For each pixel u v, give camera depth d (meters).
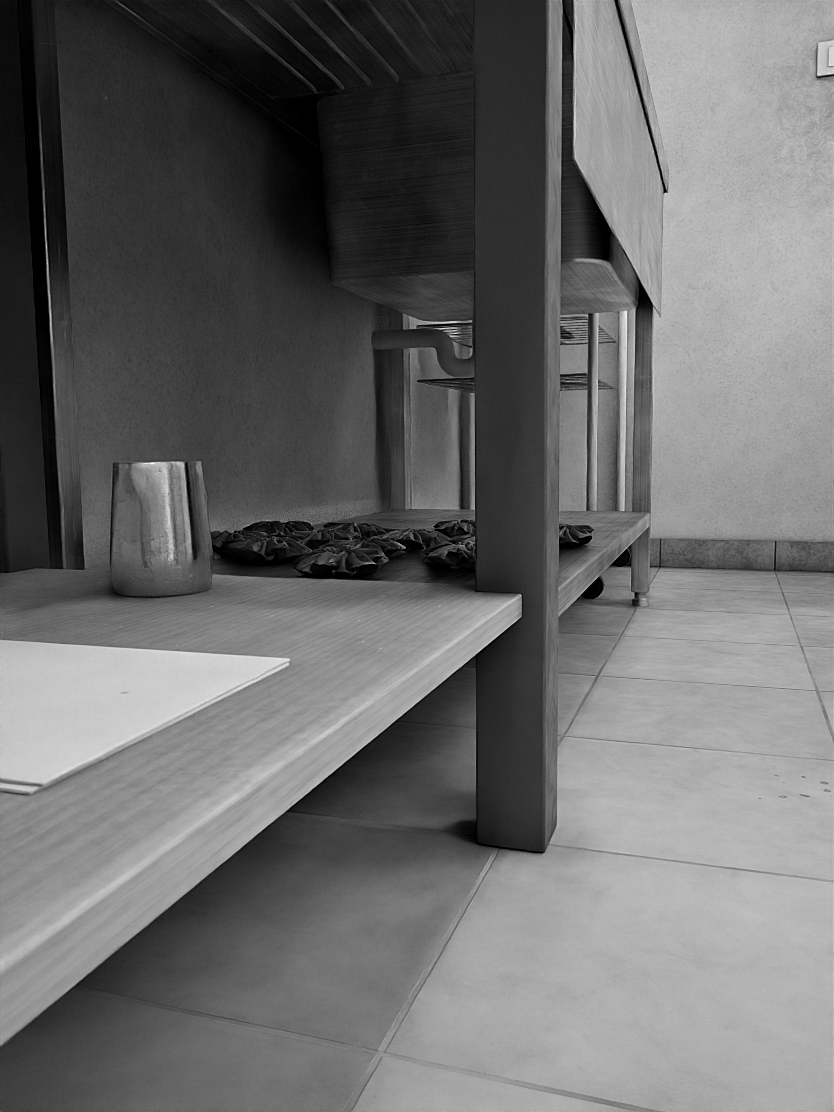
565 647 1.559
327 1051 0.520
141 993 0.578
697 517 2.537
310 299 1.734
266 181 1.560
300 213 1.684
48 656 0.524
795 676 1.347
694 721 1.133
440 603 0.707
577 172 1.356
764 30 2.349
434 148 1.417
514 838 0.775
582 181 1.357
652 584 2.255
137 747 0.371
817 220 2.359
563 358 2.606
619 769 0.968
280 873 0.739
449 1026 0.541
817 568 2.443
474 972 0.597
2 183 0.894
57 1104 0.480
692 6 2.396
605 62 1.000
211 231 1.400
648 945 0.626
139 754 0.362
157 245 1.271
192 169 1.347
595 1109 0.472
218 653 0.541
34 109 0.964
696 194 2.445
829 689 1.273
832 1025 0.538
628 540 1.524
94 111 1.139
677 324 2.497
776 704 1.203
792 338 2.409
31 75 0.960
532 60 0.699
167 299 1.296
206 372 1.398
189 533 0.756
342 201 1.478
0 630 0.619
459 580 0.967
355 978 0.591
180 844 0.284
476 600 0.718
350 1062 0.511
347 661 0.517
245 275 1.501
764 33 2.349
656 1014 0.550
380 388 2.091
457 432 2.690
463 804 0.878
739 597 2.048
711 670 1.388
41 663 0.507
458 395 2.690
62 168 0.999
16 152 0.910
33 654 0.530
